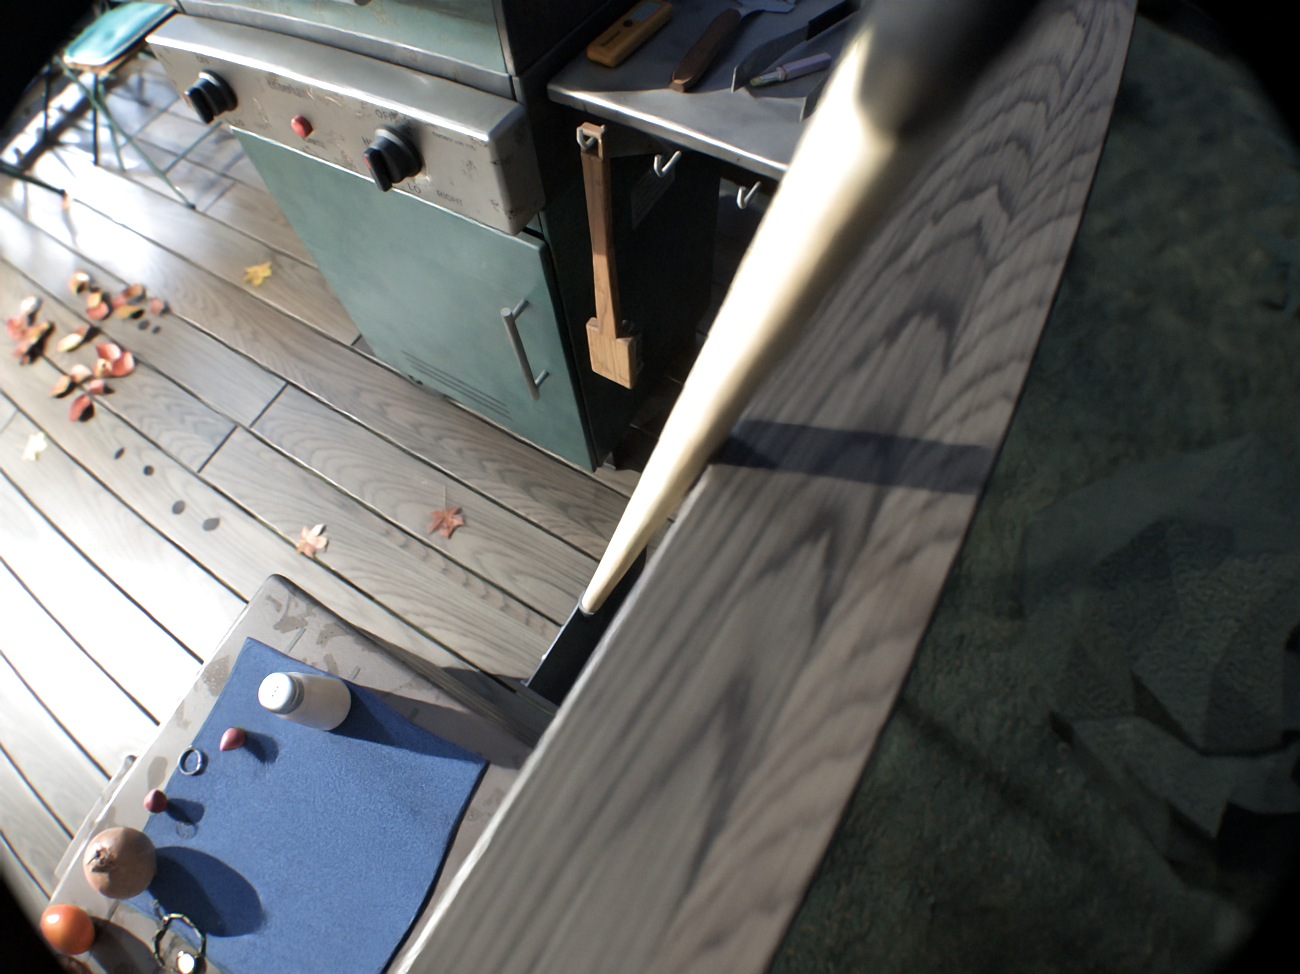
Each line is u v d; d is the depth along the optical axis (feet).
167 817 2.085
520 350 2.871
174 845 2.049
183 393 4.933
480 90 1.909
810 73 1.874
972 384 1.124
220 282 5.388
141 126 6.448
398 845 2.054
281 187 3.051
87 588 4.299
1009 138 1.384
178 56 2.234
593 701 0.932
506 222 2.119
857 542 1.016
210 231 5.655
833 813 0.864
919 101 0.313
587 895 0.833
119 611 4.227
